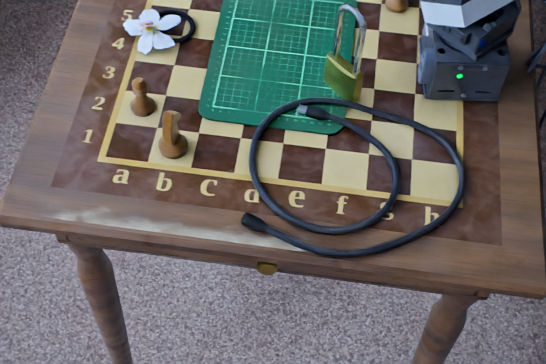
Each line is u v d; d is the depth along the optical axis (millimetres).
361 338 1595
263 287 1653
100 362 1559
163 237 895
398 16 1090
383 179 941
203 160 952
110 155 954
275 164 951
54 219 904
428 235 900
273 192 929
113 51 1046
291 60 1038
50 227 904
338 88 1000
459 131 982
